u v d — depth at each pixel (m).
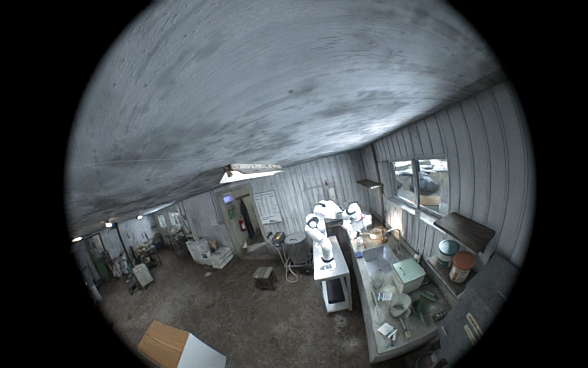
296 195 2.872
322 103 0.365
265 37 0.102
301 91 0.278
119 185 0.234
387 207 1.710
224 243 3.497
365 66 0.190
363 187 2.593
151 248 2.680
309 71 0.204
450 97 0.239
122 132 0.091
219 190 3.240
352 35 0.107
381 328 0.443
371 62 0.173
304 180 2.797
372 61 0.170
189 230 3.769
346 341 0.795
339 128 0.700
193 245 3.028
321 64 0.185
